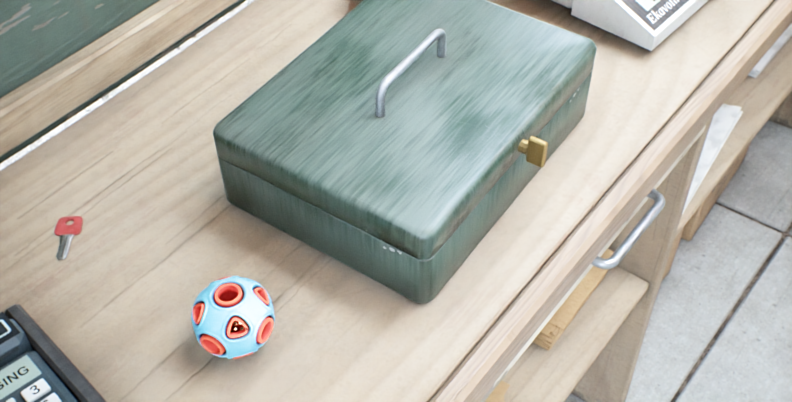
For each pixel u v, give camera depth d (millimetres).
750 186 2144
